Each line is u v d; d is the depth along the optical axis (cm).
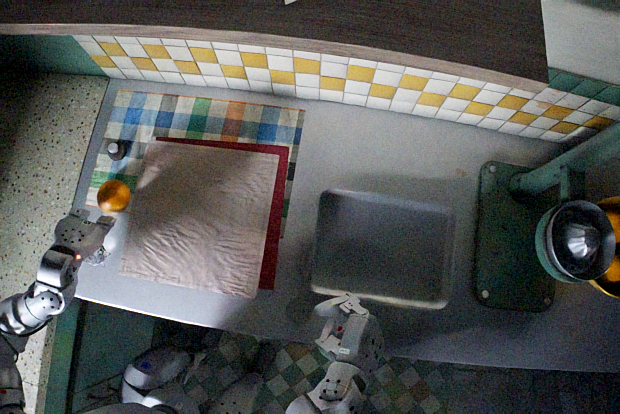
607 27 44.1
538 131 76.0
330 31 35.1
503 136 79.7
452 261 71.6
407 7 35.7
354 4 35.8
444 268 73.7
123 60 74.3
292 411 46.1
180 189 77.0
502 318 72.0
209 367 151.1
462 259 74.4
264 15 35.5
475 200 76.8
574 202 54.1
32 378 69.3
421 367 150.9
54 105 81.8
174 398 80.1
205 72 75.9
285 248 75.0
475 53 34.7
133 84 82.5
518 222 73.7
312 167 78.3
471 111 74.1
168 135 79.8
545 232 54.6
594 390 147.0
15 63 80.3
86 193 77.4
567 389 147.5
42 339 71.0
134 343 122.5
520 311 72.2
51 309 54.3
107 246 75.1
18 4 36.6
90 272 74.0
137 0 36.2
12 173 78.5
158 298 73.0
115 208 74.5
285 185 77.5
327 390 46.7
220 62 71.2
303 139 79.5
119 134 79.9
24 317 53.7
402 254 74.5
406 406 147.6
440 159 78.6
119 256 74.7
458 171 78.1
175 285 73.6
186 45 66.7
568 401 146.4
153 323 137.8
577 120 68.0
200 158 78.3
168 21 35.5
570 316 71.8
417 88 70.0
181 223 75.6
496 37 35.1
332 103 81.2
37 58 77.3
